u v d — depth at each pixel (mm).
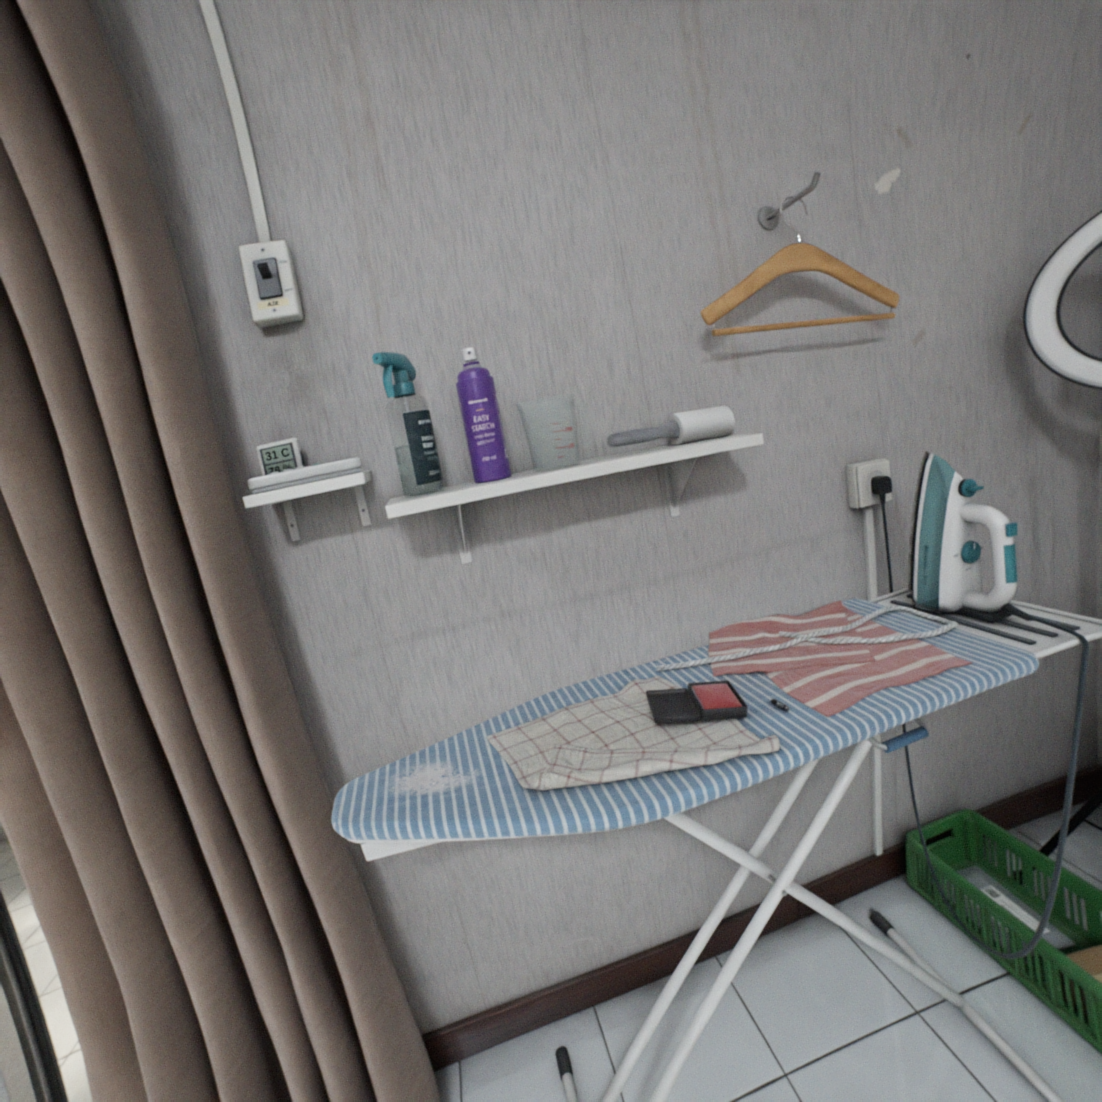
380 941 814
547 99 821
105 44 587
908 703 615
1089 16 1030
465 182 812
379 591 867
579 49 821
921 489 858
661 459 785
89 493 570
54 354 550
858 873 1186
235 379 776
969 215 1035
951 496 814
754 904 1143
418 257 812
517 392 875
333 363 806
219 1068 684
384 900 938
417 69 772
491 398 776
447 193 808
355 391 819
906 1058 904
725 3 865
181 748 632
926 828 1175
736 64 883
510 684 937
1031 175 1055
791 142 926
